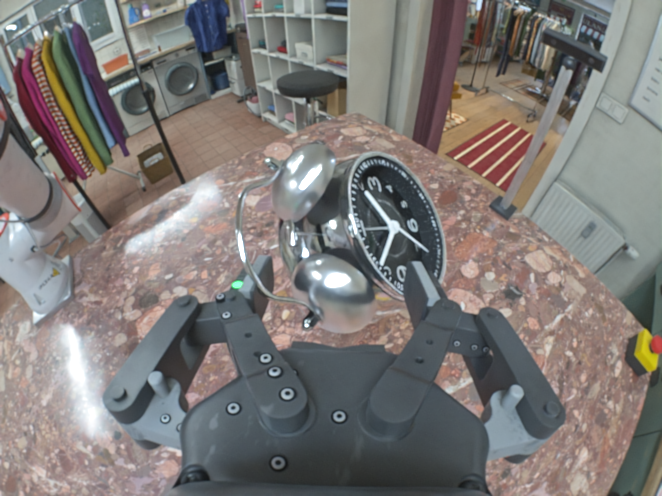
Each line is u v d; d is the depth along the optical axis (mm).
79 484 227
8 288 1421
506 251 517
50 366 350
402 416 53
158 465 284
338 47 1560
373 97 1657
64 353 373
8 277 307
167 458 293
